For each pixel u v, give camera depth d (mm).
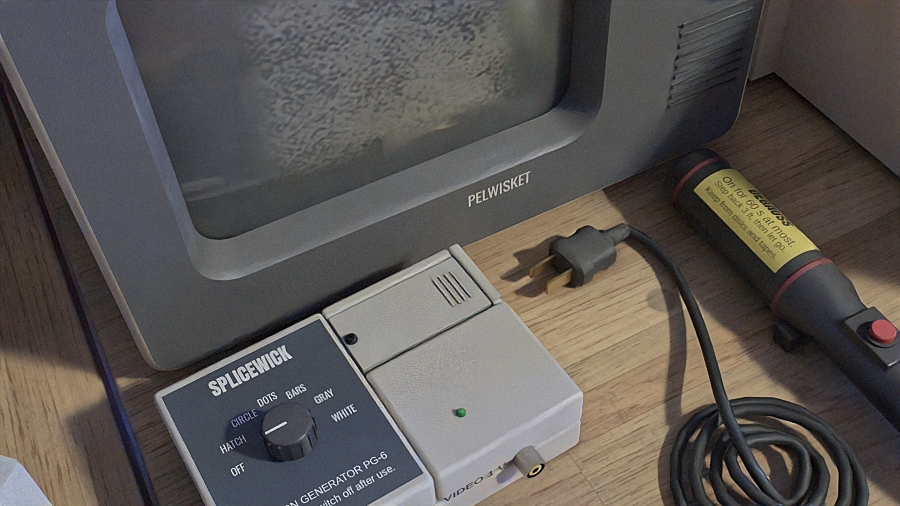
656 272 505
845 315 444
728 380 461
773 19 553
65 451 453
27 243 538
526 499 427
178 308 437
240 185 428
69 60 333
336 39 395
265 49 384
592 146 499
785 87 592
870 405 449
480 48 437
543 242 522
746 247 477
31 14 316
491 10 425
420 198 467
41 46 325
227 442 401
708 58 496
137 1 350
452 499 406
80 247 534
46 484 443
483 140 484
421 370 420
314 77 401
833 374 461
